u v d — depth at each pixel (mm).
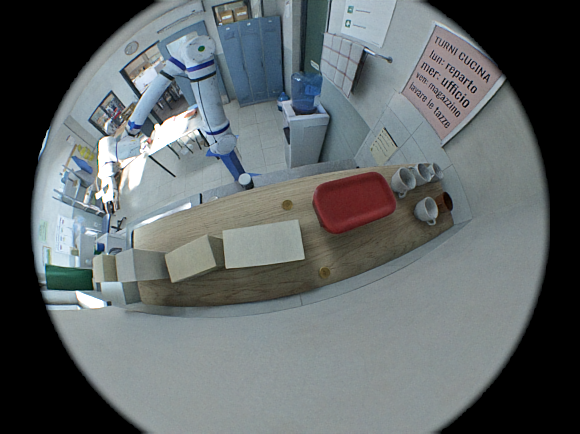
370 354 62
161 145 1240
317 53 880
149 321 145
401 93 335
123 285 235
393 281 175
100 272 116
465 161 217
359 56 327
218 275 287
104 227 1253
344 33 330
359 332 93
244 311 218
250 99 2152
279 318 171
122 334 69
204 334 131
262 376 62
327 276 285
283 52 1332
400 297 121
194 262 225
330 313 151
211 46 233
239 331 142
